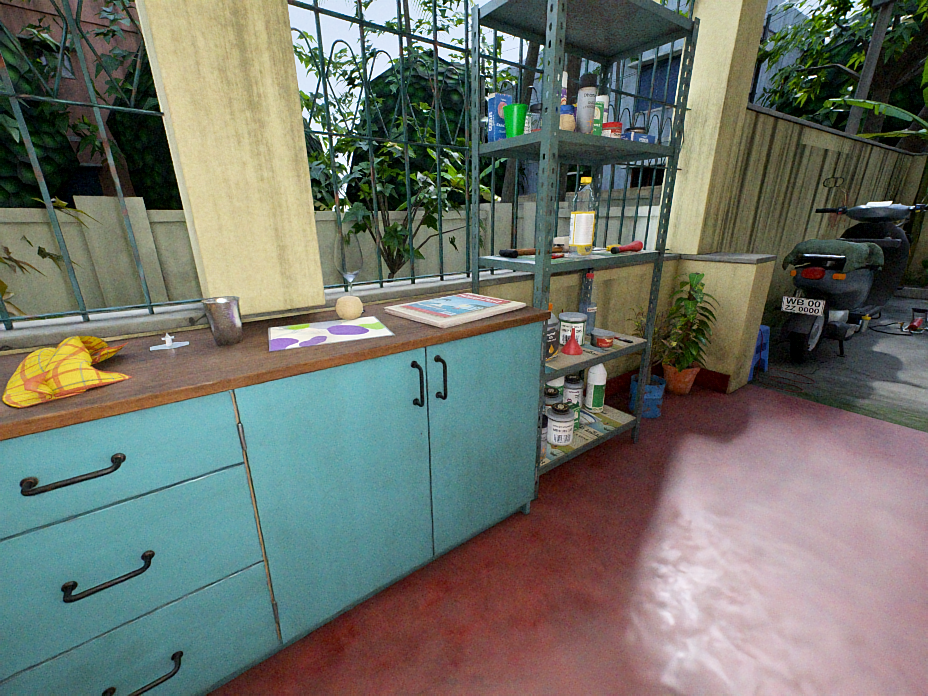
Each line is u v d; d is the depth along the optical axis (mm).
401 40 1261
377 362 910
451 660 974
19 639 658
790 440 1891
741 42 2075
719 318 2336
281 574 899
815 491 1550
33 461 613
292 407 820
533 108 1274
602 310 2116
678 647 1001
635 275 2217
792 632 1039
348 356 847
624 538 1328
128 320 993
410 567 1129
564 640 1016
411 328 1026
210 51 875
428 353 987
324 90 1169
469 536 1323
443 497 1139
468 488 1192
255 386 768
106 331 953
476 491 1216
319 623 1052
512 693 908
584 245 1365
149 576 743
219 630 847
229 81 904
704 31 2135
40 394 663
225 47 887
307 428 850
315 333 985
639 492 1545
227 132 923
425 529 1128
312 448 868
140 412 673
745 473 1655
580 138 1200
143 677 782
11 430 579
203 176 917
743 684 927
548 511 1450
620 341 1728
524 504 1428
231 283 999
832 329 2538
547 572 1205
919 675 952
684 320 2228
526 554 1269
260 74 934
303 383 821
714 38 2106
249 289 1025
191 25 848
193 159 900
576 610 1091
